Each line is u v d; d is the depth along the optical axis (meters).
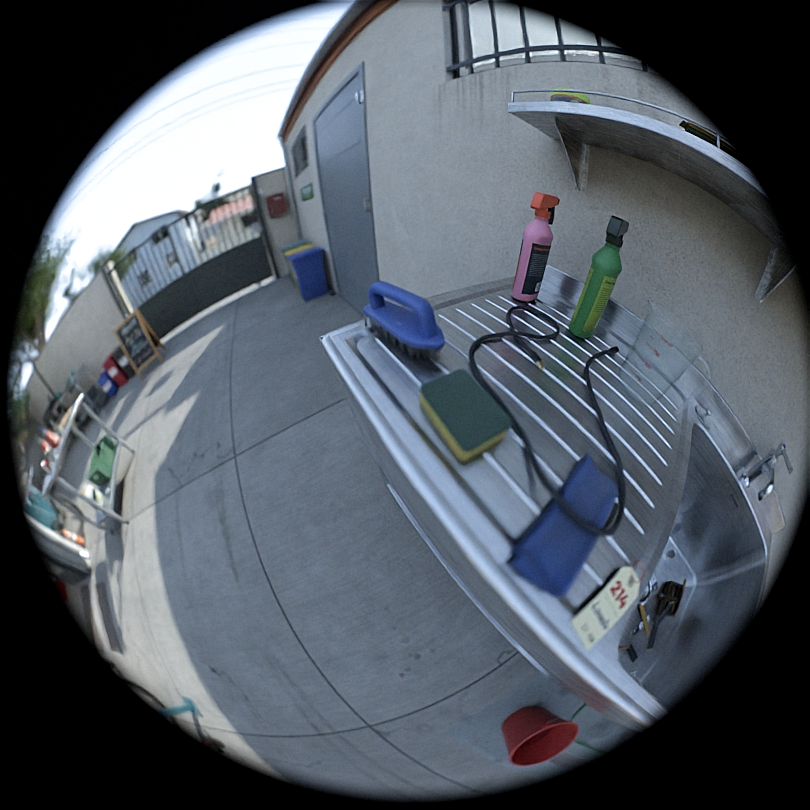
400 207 0.881
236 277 2.762
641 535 0.149
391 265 1.232
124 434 1.178
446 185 0.612
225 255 2.397
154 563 0.562
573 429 0.253
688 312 0.228
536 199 0.291
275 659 0.446
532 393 0.293
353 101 0.531
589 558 0.151
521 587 0.143
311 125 0.962
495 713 0.268
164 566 0.584
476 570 0.169
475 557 0.165
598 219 0.315
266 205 2.298
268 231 2.632
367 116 0.578
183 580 0.581
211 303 2.710
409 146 0.587
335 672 0.461
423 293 1.113
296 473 1.121
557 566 0.138
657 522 0.151
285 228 2.770
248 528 0.892
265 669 0.385
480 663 0.498
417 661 0.529
